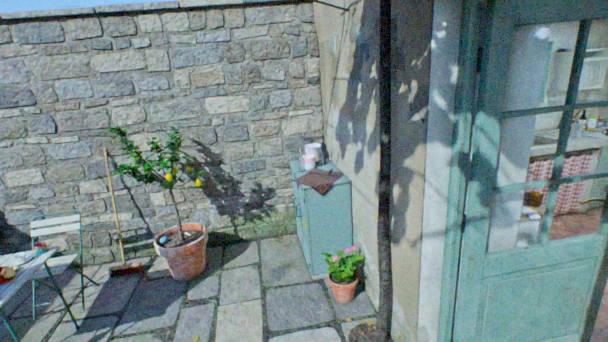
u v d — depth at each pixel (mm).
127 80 2848
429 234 1516
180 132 2893
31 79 2738
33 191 3020
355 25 2019
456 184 1387
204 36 2839
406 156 1555
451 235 1473
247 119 3126
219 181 3275
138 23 2735
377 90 1797
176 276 2902
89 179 3075
